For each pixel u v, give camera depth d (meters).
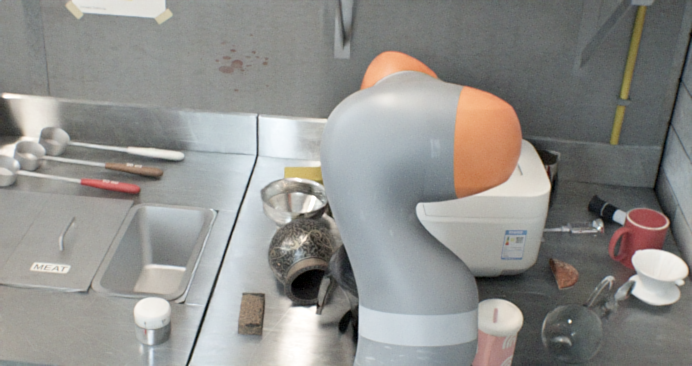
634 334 1.703
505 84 2.103
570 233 1.961
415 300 1.022
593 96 2.096
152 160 2.190
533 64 2.074
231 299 1.744
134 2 2.092
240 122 2.191
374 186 1.024
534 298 1.785
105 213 1.970
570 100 2.106
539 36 2.042
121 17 2.114
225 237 1.923
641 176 2.160
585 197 2.124
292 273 1.678
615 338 1.691
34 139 2.256
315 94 2.159
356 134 1.025
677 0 1.976
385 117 1.019
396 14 2.049
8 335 1.629
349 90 2.146
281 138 2.201
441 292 1.028
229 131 2.206
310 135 2.190
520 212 1.731
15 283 1.747
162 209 2.007
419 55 2.089
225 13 2.085
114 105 2.203
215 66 2.149
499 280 1.831
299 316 1.708
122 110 2.206
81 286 1.748
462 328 1.038
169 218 2.015
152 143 2.241
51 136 2.220
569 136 2.148
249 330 1.652
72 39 2.151
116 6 2.101
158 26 2.115
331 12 2.061
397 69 1.399
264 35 2.102
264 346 1.632
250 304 1.698
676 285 1.841
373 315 1.048
